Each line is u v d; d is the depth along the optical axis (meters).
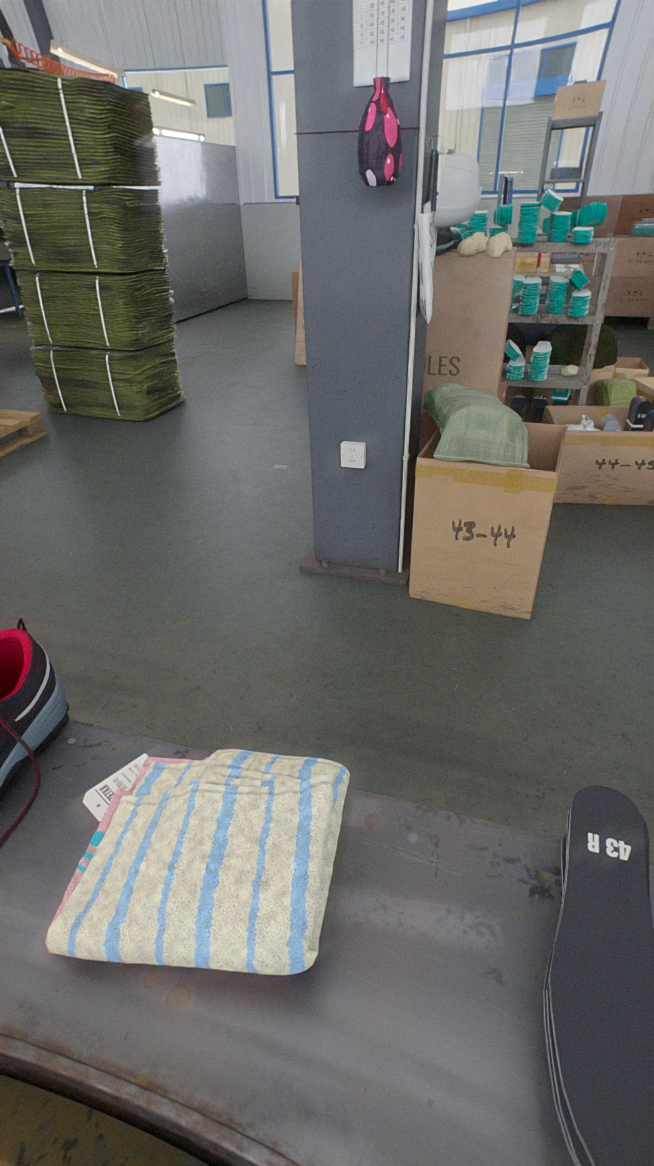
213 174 7.568
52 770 0.672
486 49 6.821
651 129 6.736
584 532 2.665
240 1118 0.420
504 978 0.486
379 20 1.535
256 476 3.287
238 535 2.708
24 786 0.654
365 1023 0.461
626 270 6.217
